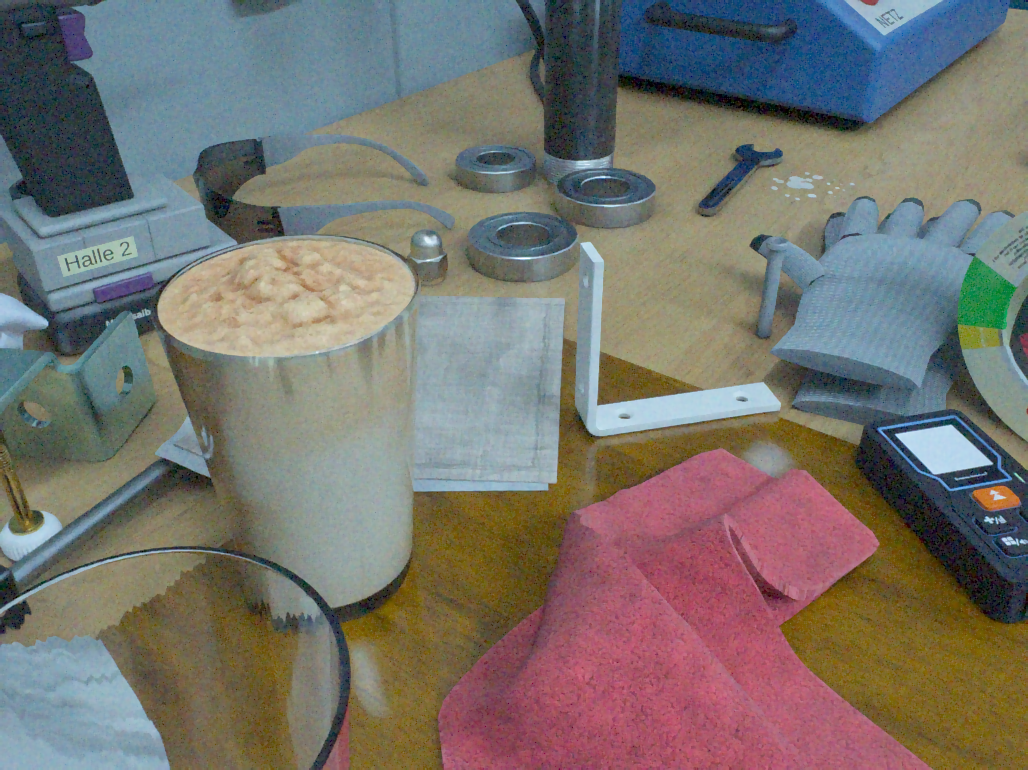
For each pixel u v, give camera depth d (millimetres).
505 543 407
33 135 489
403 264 341
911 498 408
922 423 439
